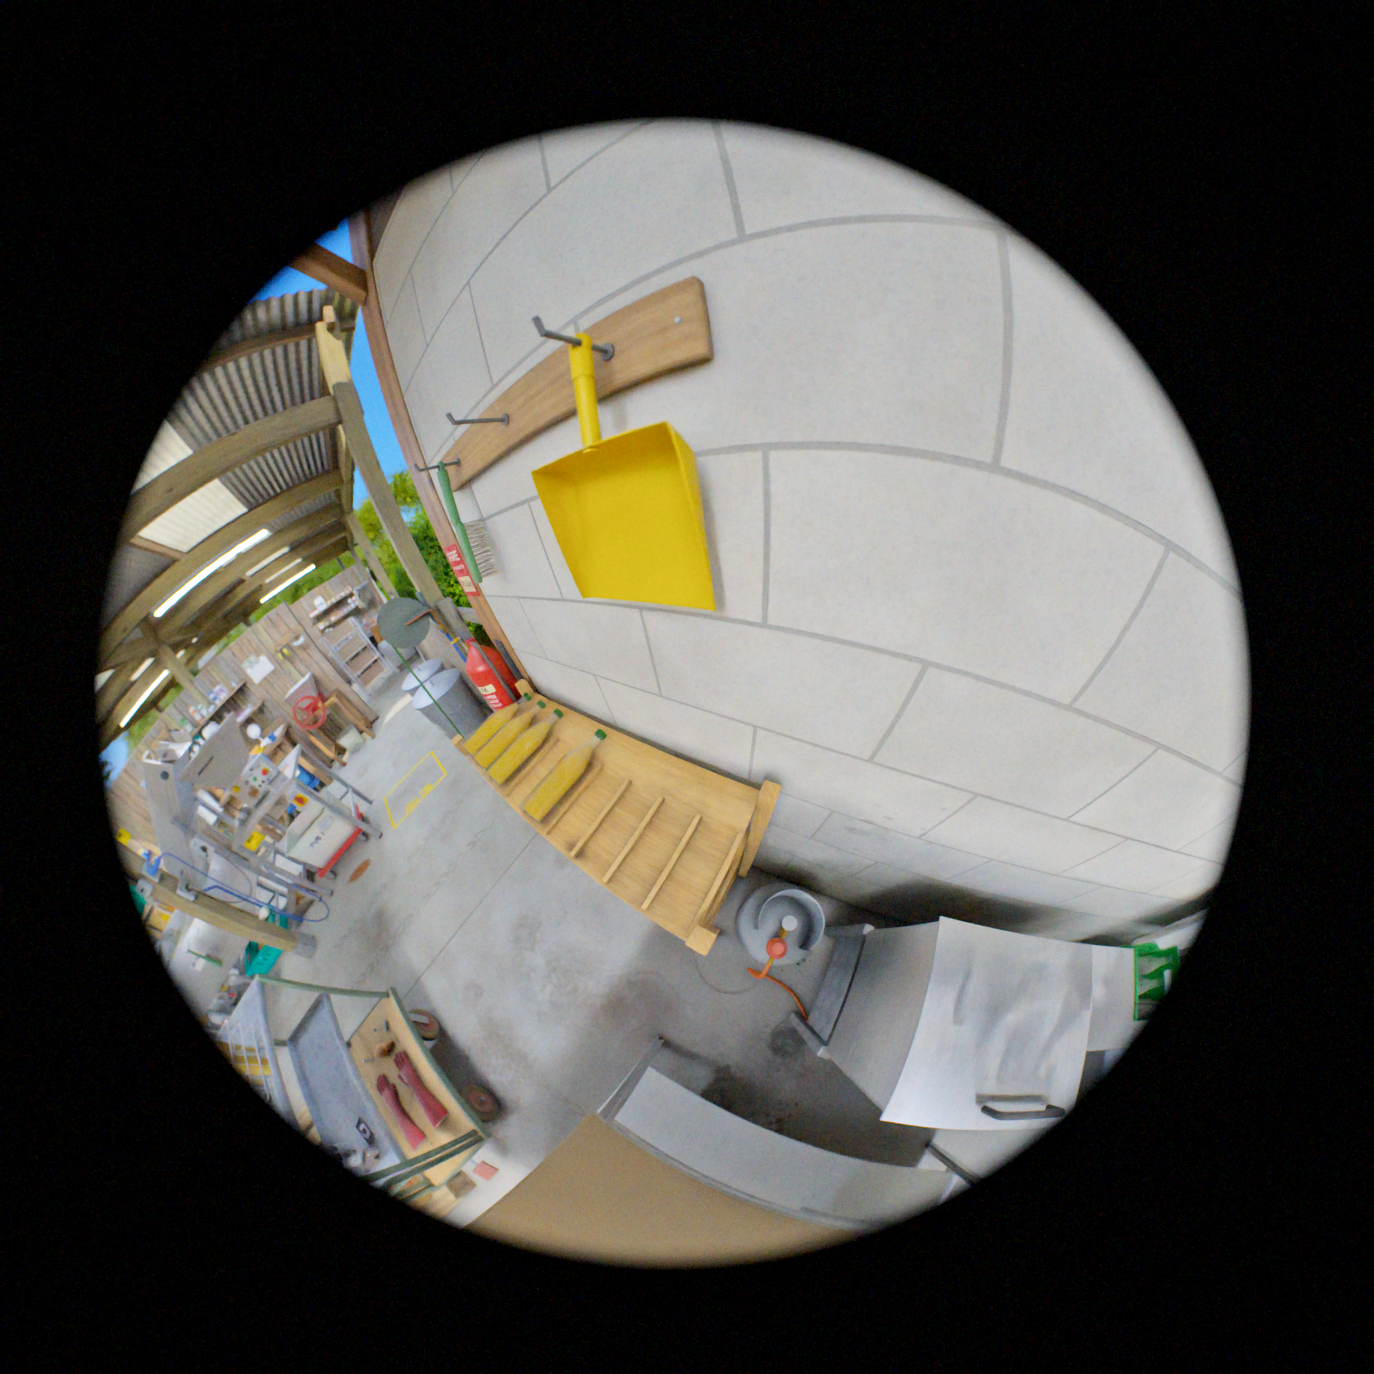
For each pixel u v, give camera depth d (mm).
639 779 677
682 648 486
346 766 2134
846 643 318
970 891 475
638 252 94
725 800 603
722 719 562
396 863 1319
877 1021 316
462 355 232
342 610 3707
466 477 422
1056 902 286
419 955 889
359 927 923
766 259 78
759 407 192
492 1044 611
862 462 183
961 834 387
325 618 3416
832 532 244
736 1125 311
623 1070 583
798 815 665
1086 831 186
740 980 849
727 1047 637
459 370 257
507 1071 522
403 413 373
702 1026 719
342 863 1259
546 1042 660
